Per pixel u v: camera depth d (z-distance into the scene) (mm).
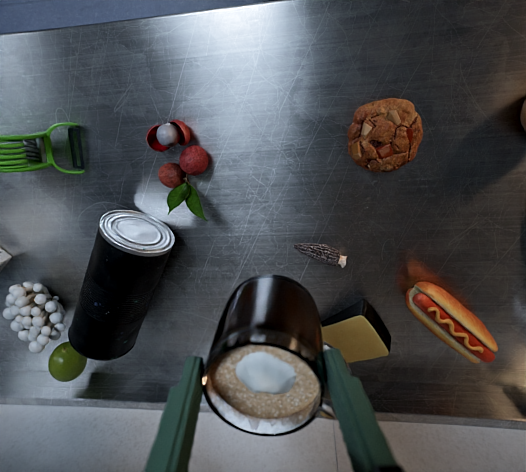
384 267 490
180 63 423
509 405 508
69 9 1244
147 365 618
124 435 535
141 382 608
